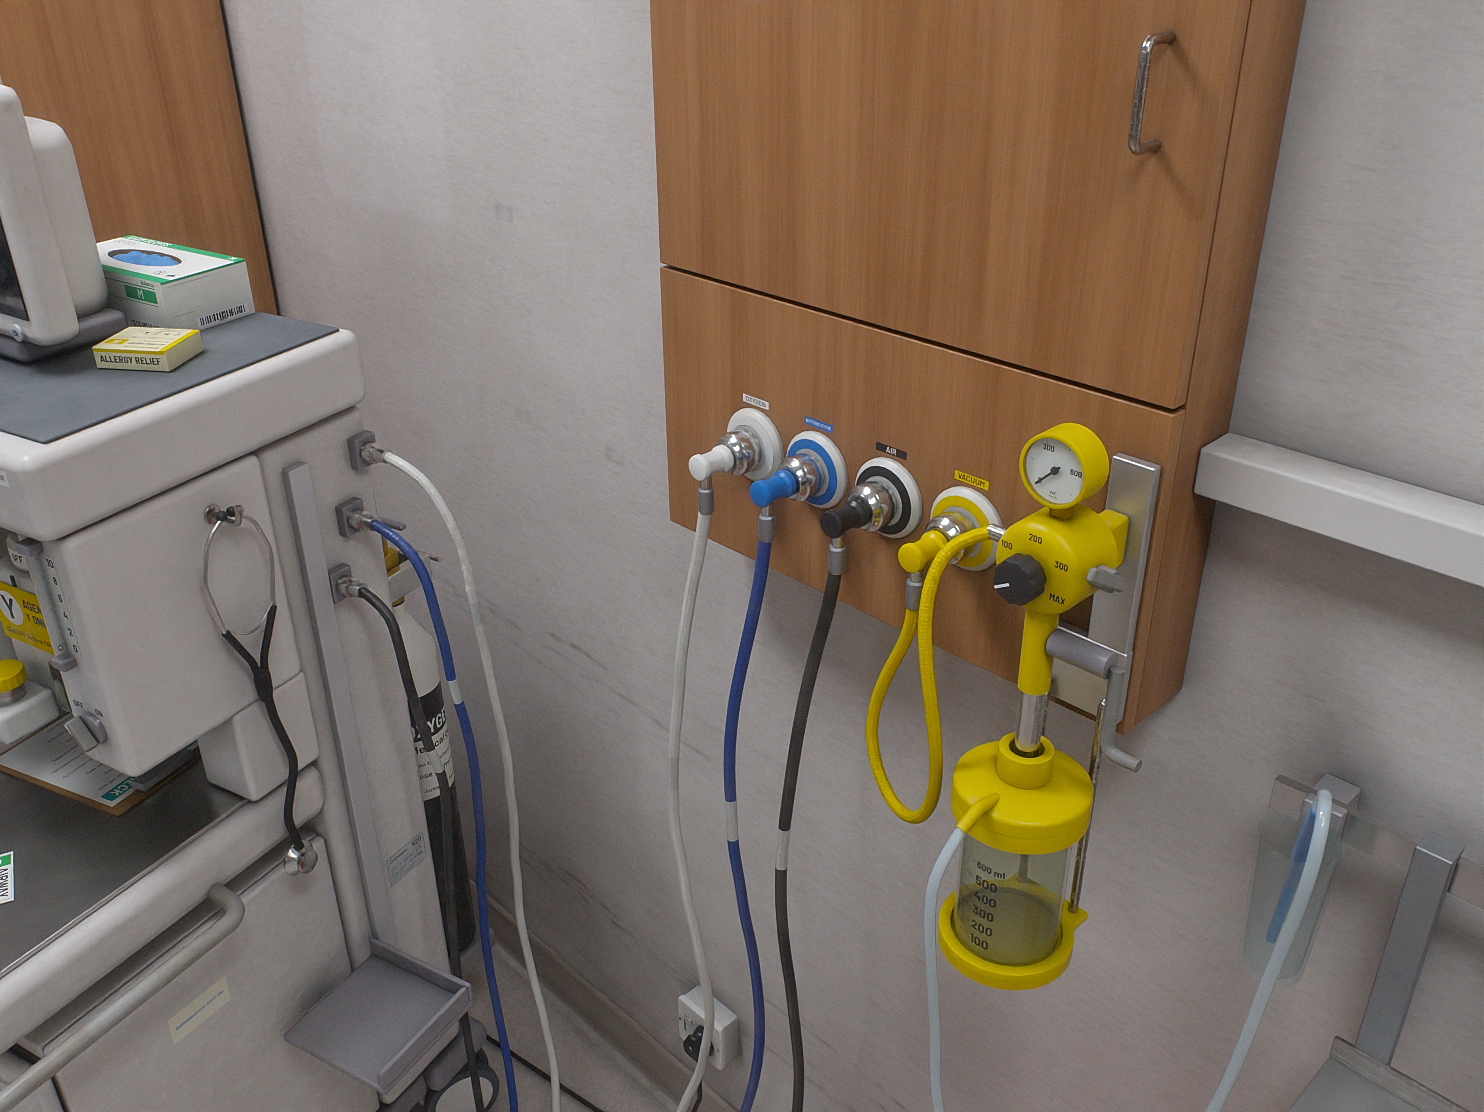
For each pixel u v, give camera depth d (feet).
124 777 5.219
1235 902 3.935
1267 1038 4.025
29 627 4.652
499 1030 6.408
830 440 4.045
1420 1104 3.467
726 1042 6.377
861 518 3.818
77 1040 4.353
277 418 4.715
